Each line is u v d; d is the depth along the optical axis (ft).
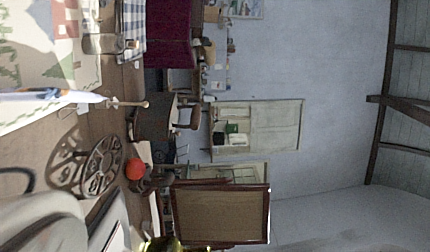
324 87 16.976
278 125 16.414
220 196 2.508
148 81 10.472
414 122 17.868
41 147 0.853
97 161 1.274
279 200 17.567
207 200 2.494
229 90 15.017
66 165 0.992
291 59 15.962
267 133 16.281
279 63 15.788
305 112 16.909
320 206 17.045
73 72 1.061
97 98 1.031
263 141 16.306
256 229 2.608
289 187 17.724
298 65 16.165
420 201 17.068
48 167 0.889
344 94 17.536
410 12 17.169
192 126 2.035
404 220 15.155
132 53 1.842
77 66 1.097
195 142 15.154
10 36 0.727
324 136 17.707
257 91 15.709
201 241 2.527
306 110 16.902
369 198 17.841
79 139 1.101
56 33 0.929
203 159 15.492
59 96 0.744
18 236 0.571
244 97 15.543
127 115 1.850
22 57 0.768
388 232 14.150
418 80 17.462
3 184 0.732
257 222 2.599
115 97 1.609
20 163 0.775
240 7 14.310
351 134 18.383
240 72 15.203
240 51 14.983
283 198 17.779
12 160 0.749
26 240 0.573
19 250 0.554
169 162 10.057
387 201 17.332
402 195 17.959
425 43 16.915
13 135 0.747
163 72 13.528
